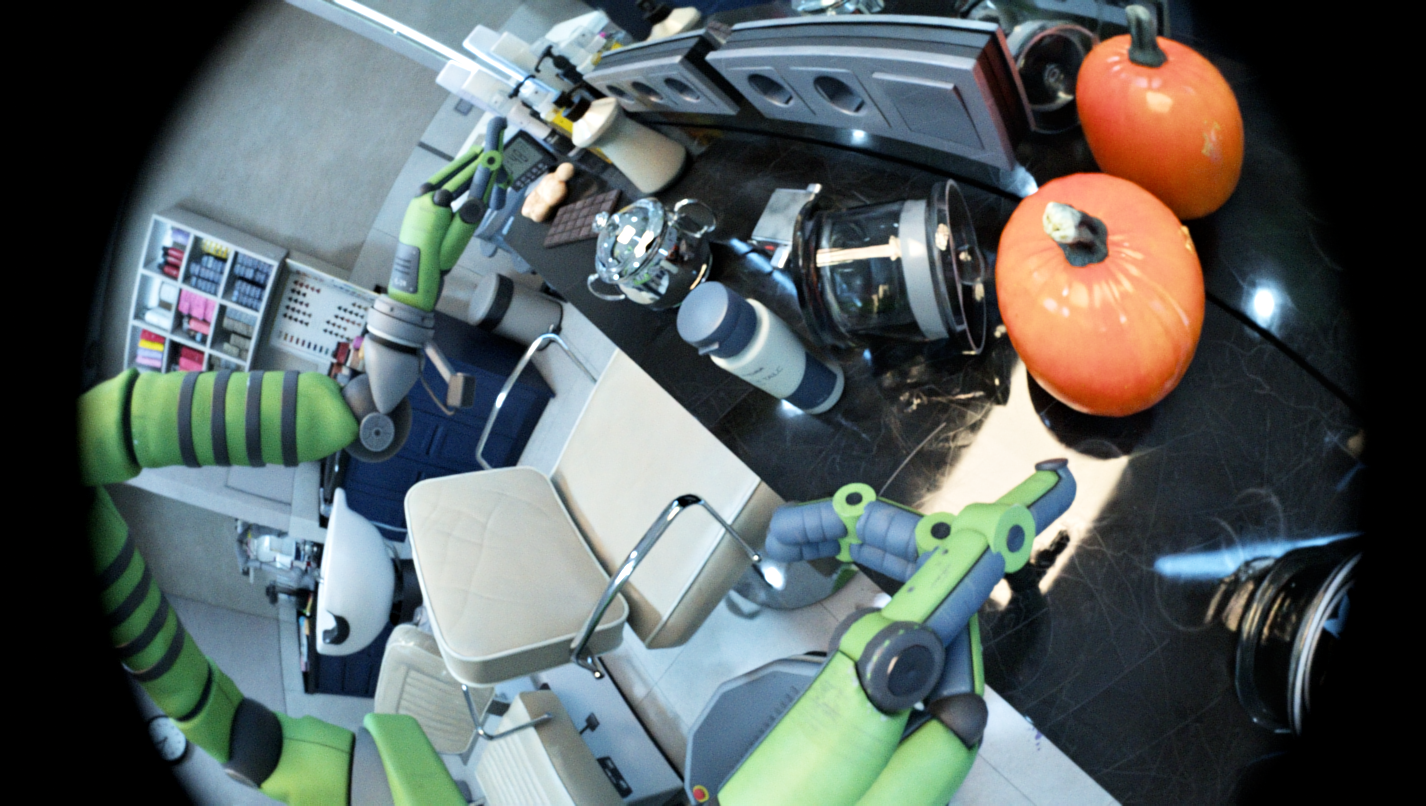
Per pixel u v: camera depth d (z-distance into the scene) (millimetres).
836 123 318
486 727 2115
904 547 146
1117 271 149
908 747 92
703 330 260
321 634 1137
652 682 1524
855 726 91
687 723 1399
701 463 886
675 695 1455
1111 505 217
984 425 278
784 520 168
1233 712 126
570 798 950
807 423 358
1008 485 261
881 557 167
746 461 383
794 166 429
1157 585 186
